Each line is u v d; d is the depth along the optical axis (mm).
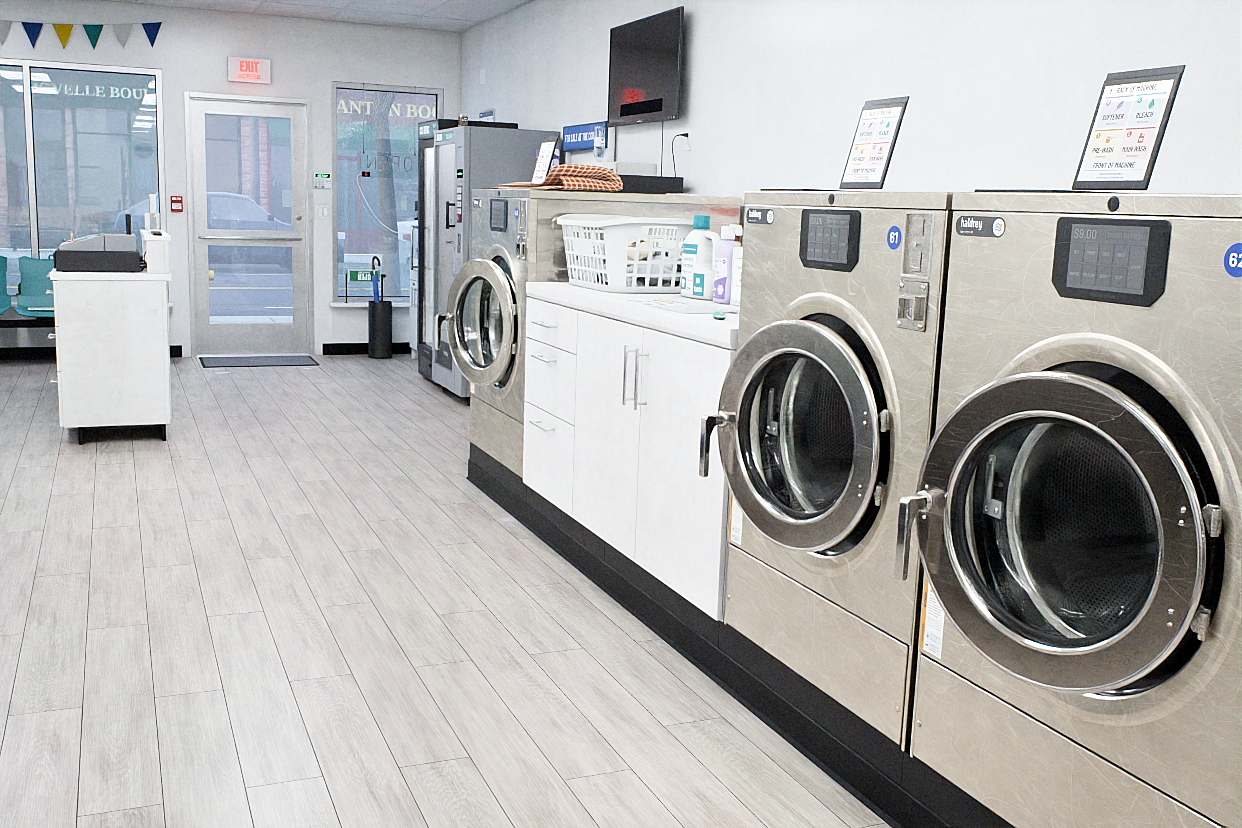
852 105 4932
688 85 6315
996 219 2323
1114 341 2055
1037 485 2360
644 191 6174
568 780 2873
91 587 4136
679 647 3731
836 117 5043
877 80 4766
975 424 2200
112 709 3177
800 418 3167
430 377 8892
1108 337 2070
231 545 4682
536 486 4921
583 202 5003
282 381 8790
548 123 8344
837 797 2836
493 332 5598
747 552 3320
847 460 3342
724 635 3461
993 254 2335
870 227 2711
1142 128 2374
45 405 7509
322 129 9994
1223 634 1870
